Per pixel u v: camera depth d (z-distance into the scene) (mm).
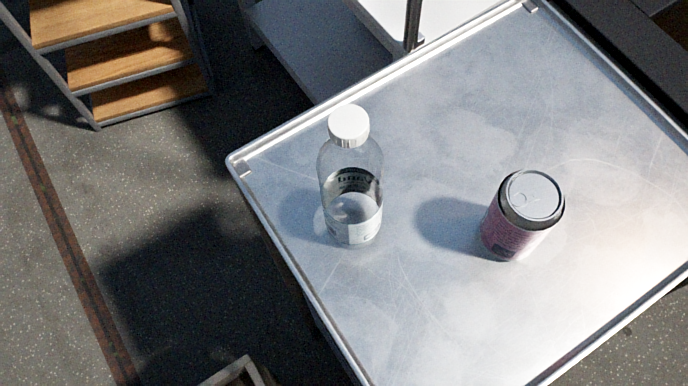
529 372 550
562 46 720
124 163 1925
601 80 695
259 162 663
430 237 615
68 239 1812
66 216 1847
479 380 549
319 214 632
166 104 1973
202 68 1866
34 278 1758
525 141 662
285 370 1610
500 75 704
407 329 573
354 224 537
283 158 664
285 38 1830
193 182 1883
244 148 657
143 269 1758
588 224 614
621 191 629
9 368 1640
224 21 2181
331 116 424
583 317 571
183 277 1742
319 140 673
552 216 497
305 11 1877
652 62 749
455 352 561
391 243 614
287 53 1803
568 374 1573
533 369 551
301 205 637
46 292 1737
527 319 573
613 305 575
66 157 1945
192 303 1705
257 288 1718
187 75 1996
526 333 567
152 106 1965
